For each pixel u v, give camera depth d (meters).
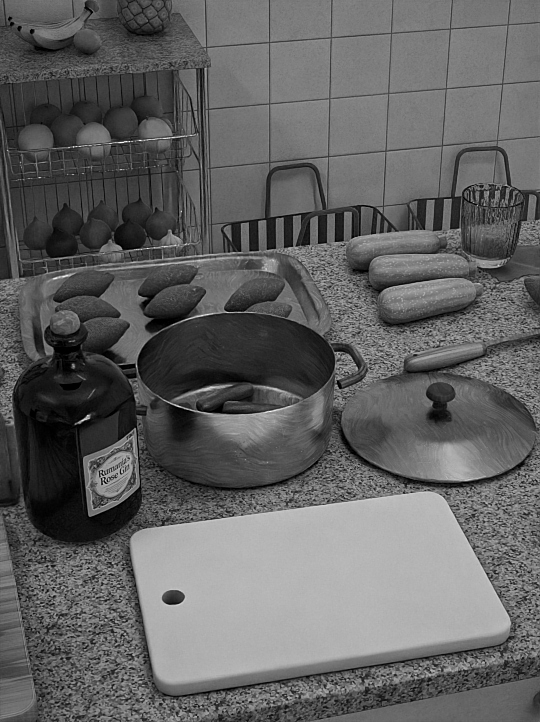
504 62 3.153
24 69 2.533
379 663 1.037
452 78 3.141
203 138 2.685
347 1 2.975
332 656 1.026
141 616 1.089
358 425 1.312
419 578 1.107
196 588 1.096
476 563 1.124
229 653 1.029
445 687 1.043
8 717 0.964
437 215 3.258
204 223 2.786
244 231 3.128
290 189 3.185
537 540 1.176
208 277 1.622
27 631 1.073
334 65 3.048
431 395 1.299
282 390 1.388
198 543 1.148
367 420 1.313
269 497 1.233
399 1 3.007
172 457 1.244
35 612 1.093
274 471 1.236
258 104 3.050
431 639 1.042
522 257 1.675
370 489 1.244
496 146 3.225
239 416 1.190
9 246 2.703
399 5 3.012
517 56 3.154
